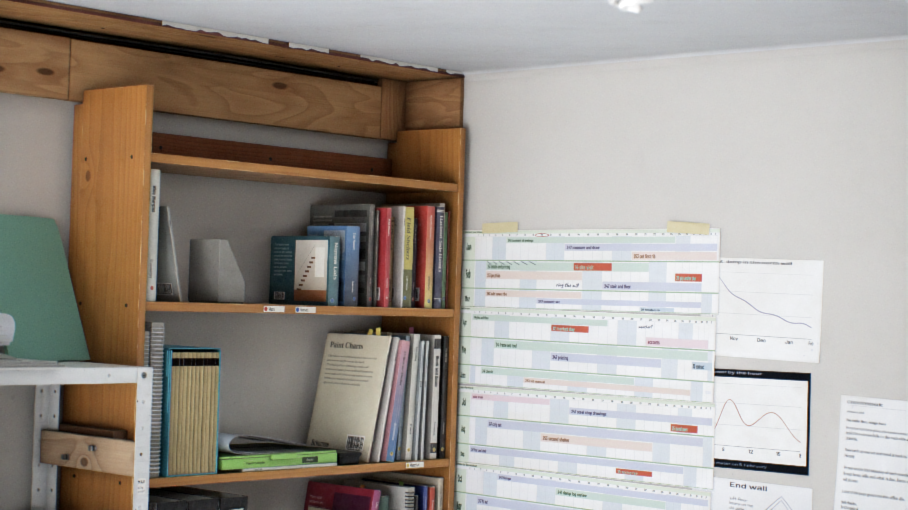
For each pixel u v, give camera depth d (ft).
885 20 10.898
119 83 12.331
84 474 11.919
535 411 13.466
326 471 12.879
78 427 11.789
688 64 12.657
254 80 13.254
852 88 11.759
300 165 13.659
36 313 11.610
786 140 12.086
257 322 13.492
